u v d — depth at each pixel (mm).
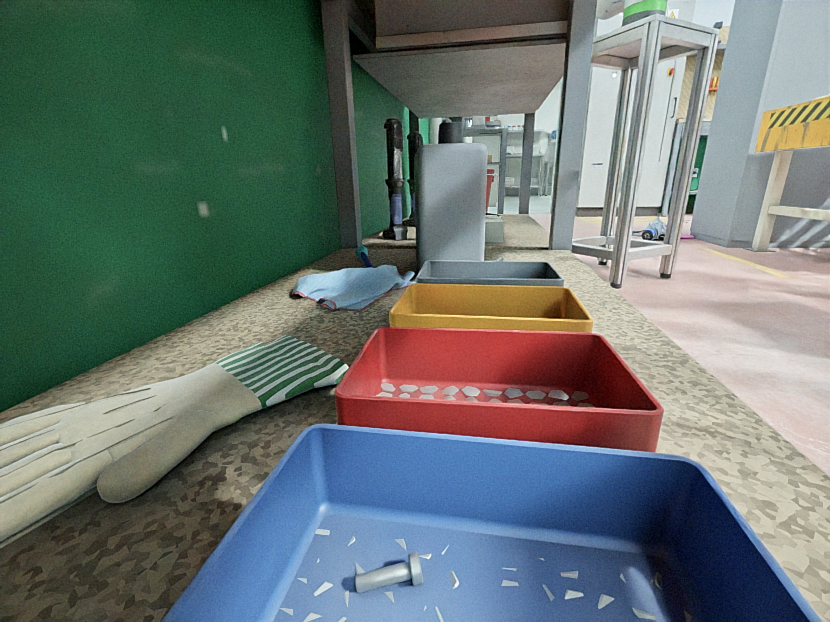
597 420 181
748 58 2097
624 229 1399
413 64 1044
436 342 285
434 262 521
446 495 172
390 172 1173
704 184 2480
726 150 2263
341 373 340
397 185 1166
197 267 602
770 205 2044
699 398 324
